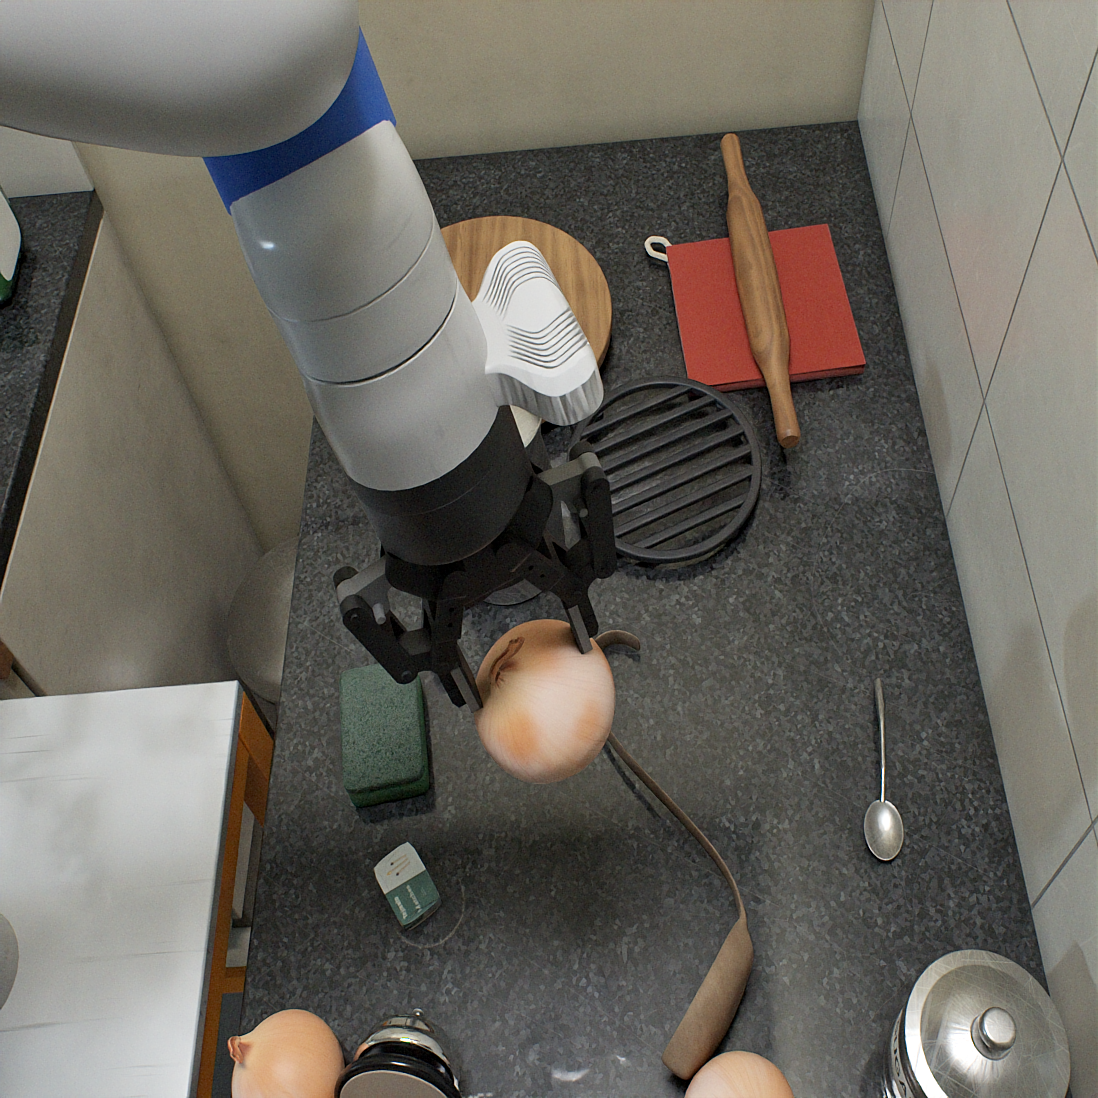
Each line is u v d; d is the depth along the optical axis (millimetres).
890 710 892
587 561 546
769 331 1028
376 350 398
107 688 1271
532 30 1156
